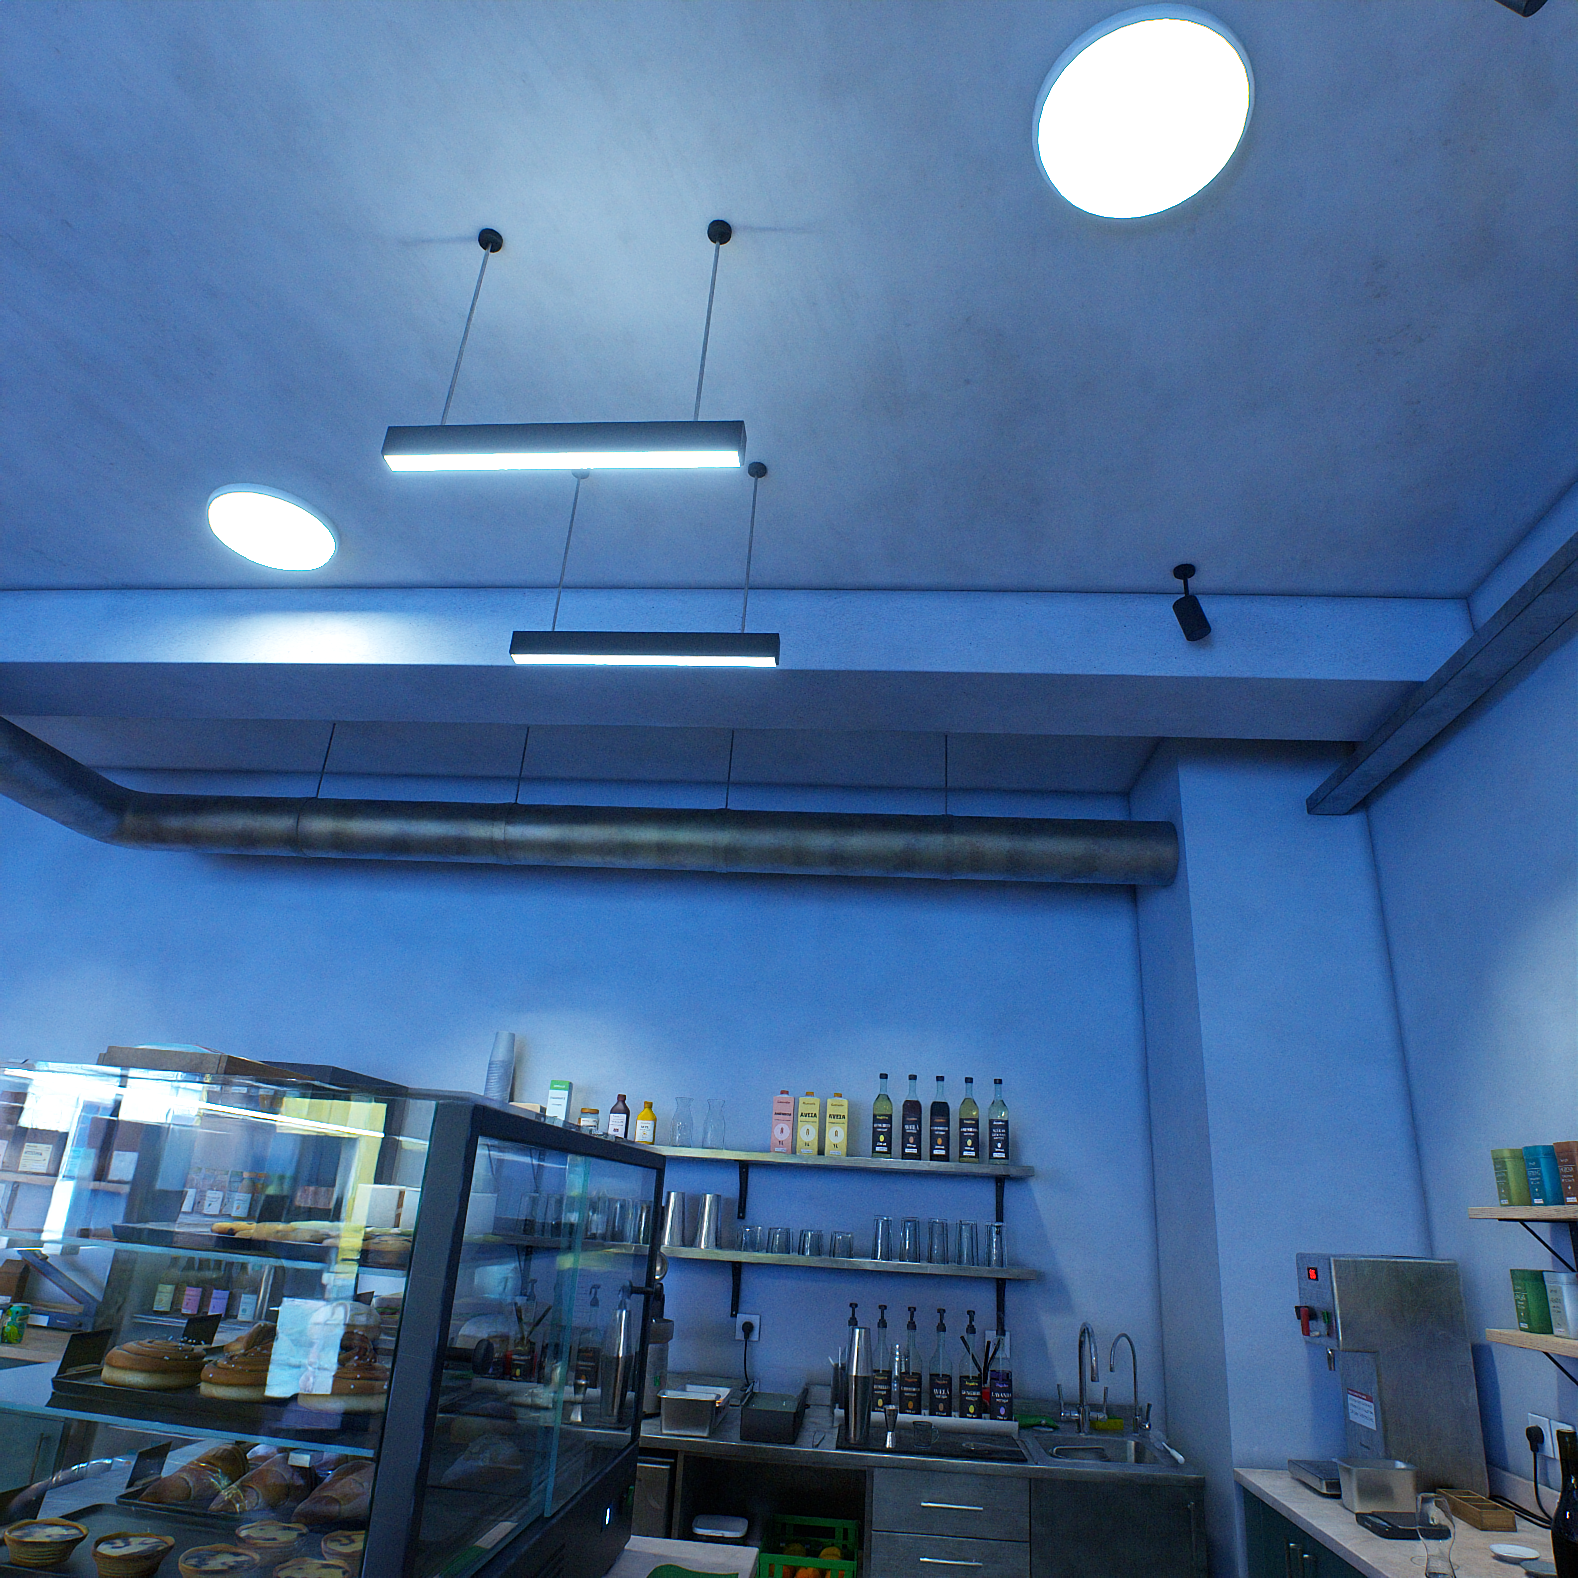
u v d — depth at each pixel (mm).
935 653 2772
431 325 2062
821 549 2707
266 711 3237
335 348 2132
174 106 1637
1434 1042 2826
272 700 3159
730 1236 3576
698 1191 3642
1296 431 2192
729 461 1620
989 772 3991
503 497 2576
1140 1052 3710
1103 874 3418
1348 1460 2299
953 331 2006
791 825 3505
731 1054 3820
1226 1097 2991
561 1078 3832
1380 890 3178
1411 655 2664
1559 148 1559
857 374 2127
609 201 1778
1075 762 3857
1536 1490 2214
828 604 2857
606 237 1848
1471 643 2354
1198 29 1420
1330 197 1678
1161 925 3552
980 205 1744
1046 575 2754
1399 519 2437
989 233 1795
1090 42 1455
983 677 2768
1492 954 2562
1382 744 2793
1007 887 3987
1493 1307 2481
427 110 1633
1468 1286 2596
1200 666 2698
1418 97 1509
